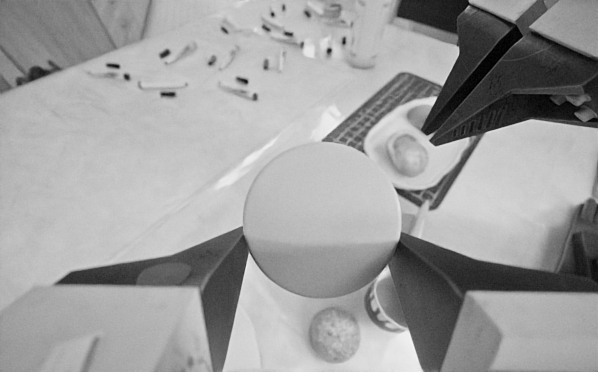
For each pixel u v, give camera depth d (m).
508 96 0.116
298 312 0.394
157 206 0.501
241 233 0.102
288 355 0.361
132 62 0.814
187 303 0.053
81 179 0.539
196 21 0.999
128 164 0.564
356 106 0.694
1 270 0.426
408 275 0.087
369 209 0.094
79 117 0.655
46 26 1.562
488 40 0.124
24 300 0.053
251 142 0.608
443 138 0.144
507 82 0.113
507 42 0.120
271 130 0.633
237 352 0.351
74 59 1.736
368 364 0.356
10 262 0.434
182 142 0.606
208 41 0.901
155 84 0.715
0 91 1.766
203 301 0.060
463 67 0.135
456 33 1.896
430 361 0.072
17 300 0.053
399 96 0.717
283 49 0.827
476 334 0.053
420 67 0.814
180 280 0.062
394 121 0.641
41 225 0.475
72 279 0.063
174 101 0.698
